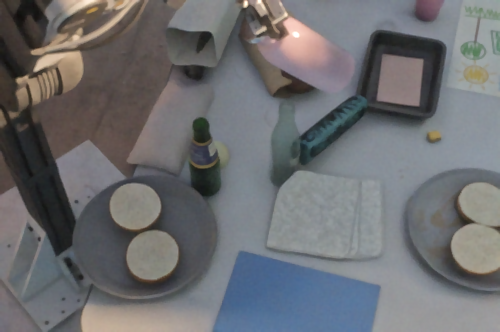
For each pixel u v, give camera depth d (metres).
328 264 1.375
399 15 1.734
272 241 1.393
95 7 0.752
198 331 1.303
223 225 1.422
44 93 0.940
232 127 1.554
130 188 1.431
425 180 1.477
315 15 1.736
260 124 1.558
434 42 1.642
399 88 1.604
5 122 1.180
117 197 1.420
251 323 1.304
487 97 1.595
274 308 1.320
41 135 1.254
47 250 1.469
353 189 1.457
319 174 1.477
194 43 1.661
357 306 1.321
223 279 1.359
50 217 1.423
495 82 1.617
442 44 1.635
